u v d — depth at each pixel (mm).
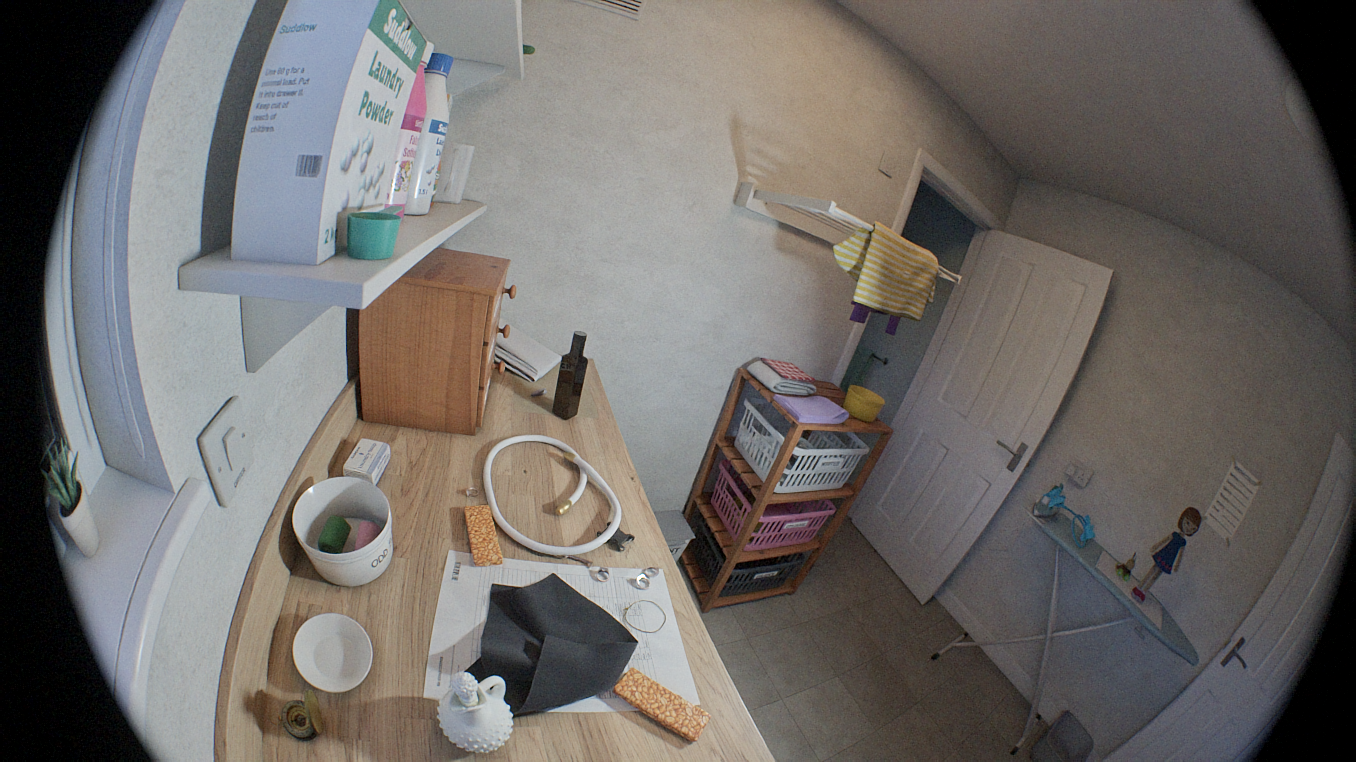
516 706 336
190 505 137
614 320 1285
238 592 201
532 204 1024
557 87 890
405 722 257
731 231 1293
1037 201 1635
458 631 395
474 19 427
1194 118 371
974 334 1882
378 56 197
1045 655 1122
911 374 2396
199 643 103
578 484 732
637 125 1026
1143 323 1138
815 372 1731
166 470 120
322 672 242
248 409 273
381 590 388
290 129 162
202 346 179
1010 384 1667
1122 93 576
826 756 1020
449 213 625
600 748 328
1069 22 487
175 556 100
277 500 335
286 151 168
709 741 370
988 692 1325
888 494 2275
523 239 1059
